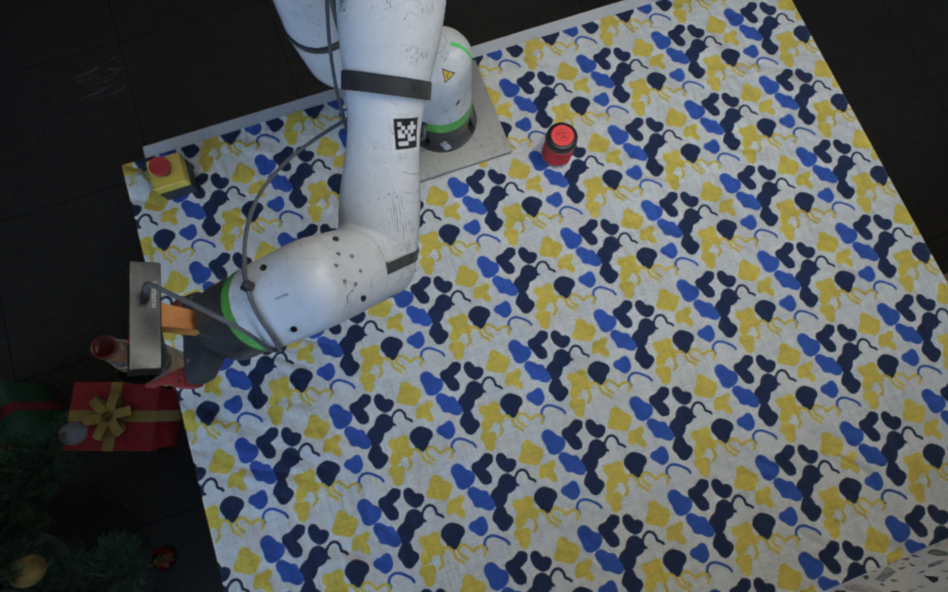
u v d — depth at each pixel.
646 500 0.985
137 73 1.962
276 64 1.981
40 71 1.956
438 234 1.083
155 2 2.026
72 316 1.771
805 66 1.182
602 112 1.148
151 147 1.114
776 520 0.982
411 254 0.649
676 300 1.065
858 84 2.013
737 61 1.181
